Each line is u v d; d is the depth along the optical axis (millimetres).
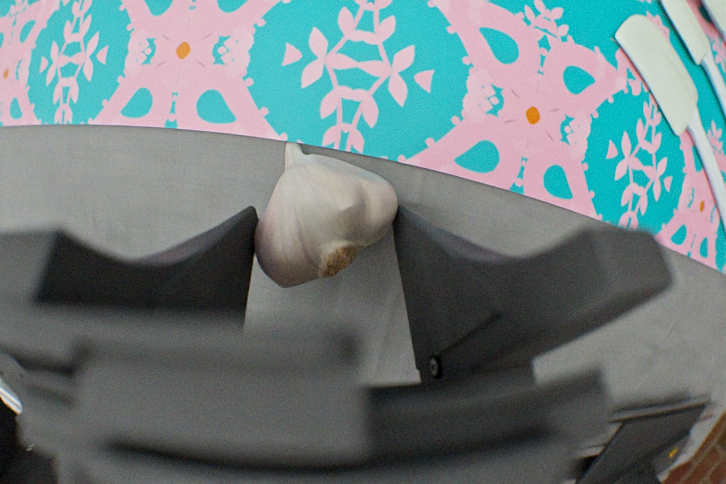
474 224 177
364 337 201
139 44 140
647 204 166
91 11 128
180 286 69
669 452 208
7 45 125
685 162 154
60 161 164
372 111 156
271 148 165
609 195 166
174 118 156
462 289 80
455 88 151
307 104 155
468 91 151
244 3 136
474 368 77
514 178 165
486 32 140
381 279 188
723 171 152
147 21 136
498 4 134
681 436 206
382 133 160
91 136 160
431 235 103
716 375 235
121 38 138
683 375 227
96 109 151
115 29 135
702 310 199
